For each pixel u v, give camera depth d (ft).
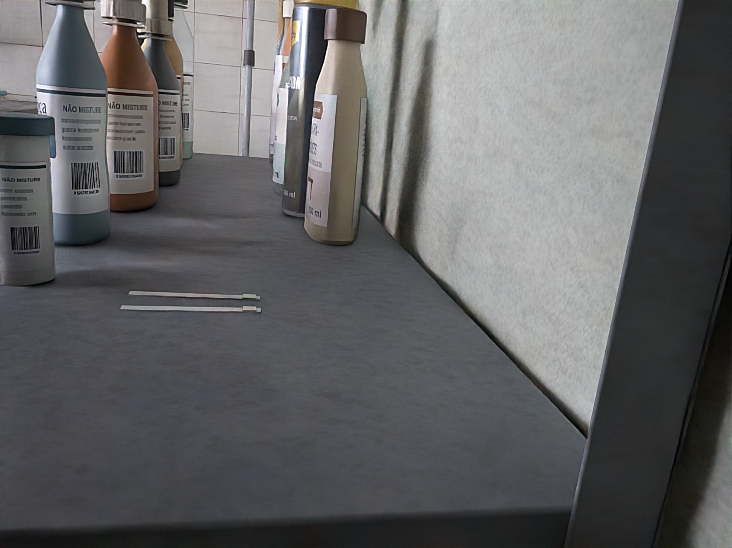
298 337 0.989
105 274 1.206
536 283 0.964
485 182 1.182
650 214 0.535
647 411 0.595
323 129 1.545
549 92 0.945
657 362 0.580
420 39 1.668
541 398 0.858
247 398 0.781
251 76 6.363
